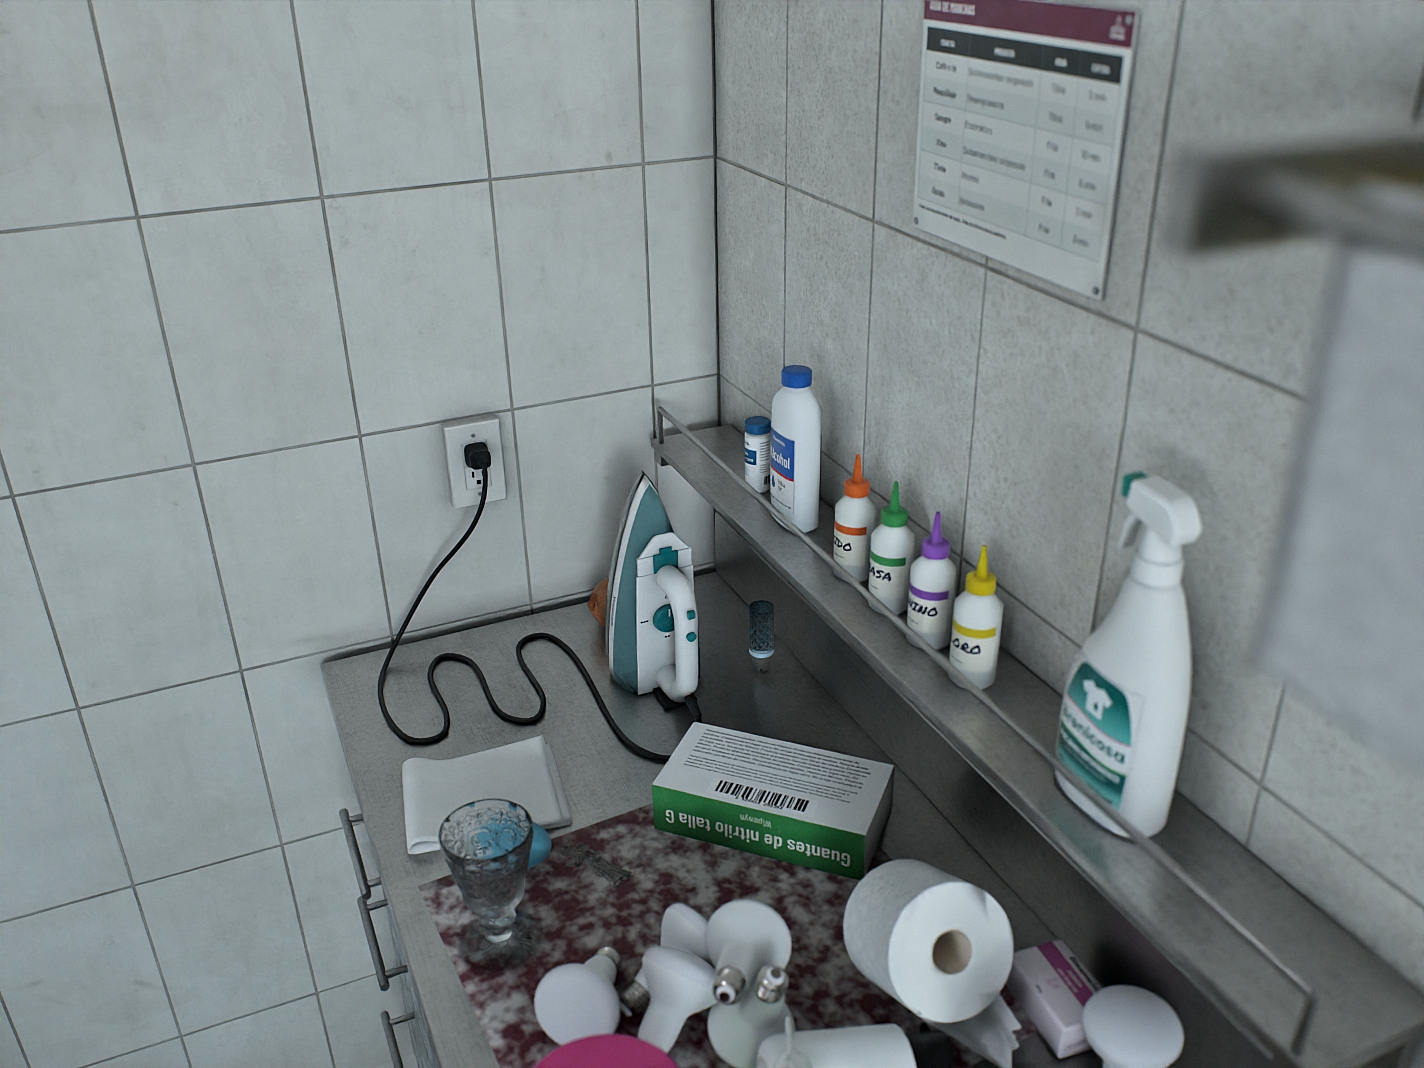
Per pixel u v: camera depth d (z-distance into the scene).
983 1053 1.074
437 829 1.336
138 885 1.710
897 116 1.204
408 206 1.478
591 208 1.572
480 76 1.450
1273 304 0.834
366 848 1.841
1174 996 1.048
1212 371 0.896
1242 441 0.884
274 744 1.705
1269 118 0.805
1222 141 0.845
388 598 1.684
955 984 1.051
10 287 1.339
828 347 1.433
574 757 1.464
